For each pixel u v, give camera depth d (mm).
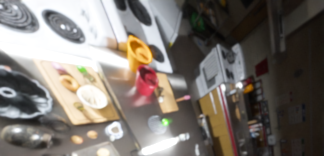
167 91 1172
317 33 3250
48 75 615
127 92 810
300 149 4709
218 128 2718
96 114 754
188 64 2660
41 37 625
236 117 2544
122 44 754
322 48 3299
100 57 705
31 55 599
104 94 791
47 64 612
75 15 725
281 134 4967
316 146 4321
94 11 630
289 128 4673
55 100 653
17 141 502
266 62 4221
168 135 1050
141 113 877
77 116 688
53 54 654
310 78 3687
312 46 3406
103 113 781
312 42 3376
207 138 1916
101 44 709
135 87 851
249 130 2763
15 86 559
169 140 1057
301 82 3881
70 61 702
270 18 1587
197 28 2619
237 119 2582
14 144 505
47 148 599
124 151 900
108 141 827
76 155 705
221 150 2965
